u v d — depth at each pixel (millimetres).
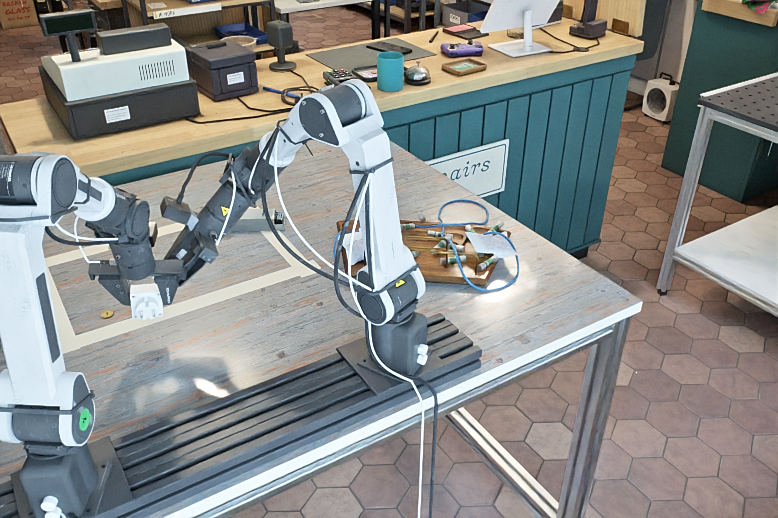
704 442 2235
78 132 1835
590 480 1613
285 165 1110
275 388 1091
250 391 1085
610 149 2823
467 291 1377
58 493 858
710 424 2296
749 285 2551
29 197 774
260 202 1684
